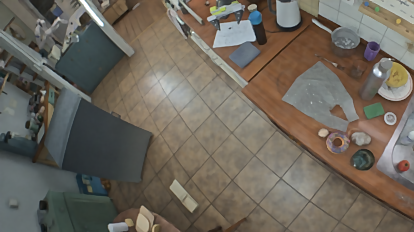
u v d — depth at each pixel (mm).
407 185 700
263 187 1401
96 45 1525
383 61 685
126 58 2036
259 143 1614
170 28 2370
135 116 1599
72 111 601
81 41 1260
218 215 1212
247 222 1214
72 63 1194
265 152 1573
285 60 1023
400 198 658
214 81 1933
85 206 549
